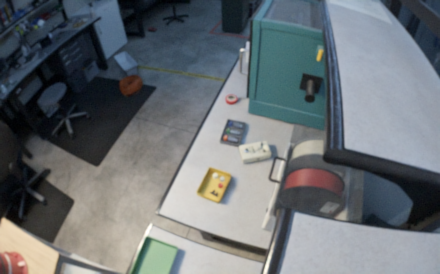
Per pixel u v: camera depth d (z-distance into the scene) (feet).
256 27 2.340
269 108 3.200
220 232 2.308
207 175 2.767
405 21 7.008
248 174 2.785
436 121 0.787
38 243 1.975
